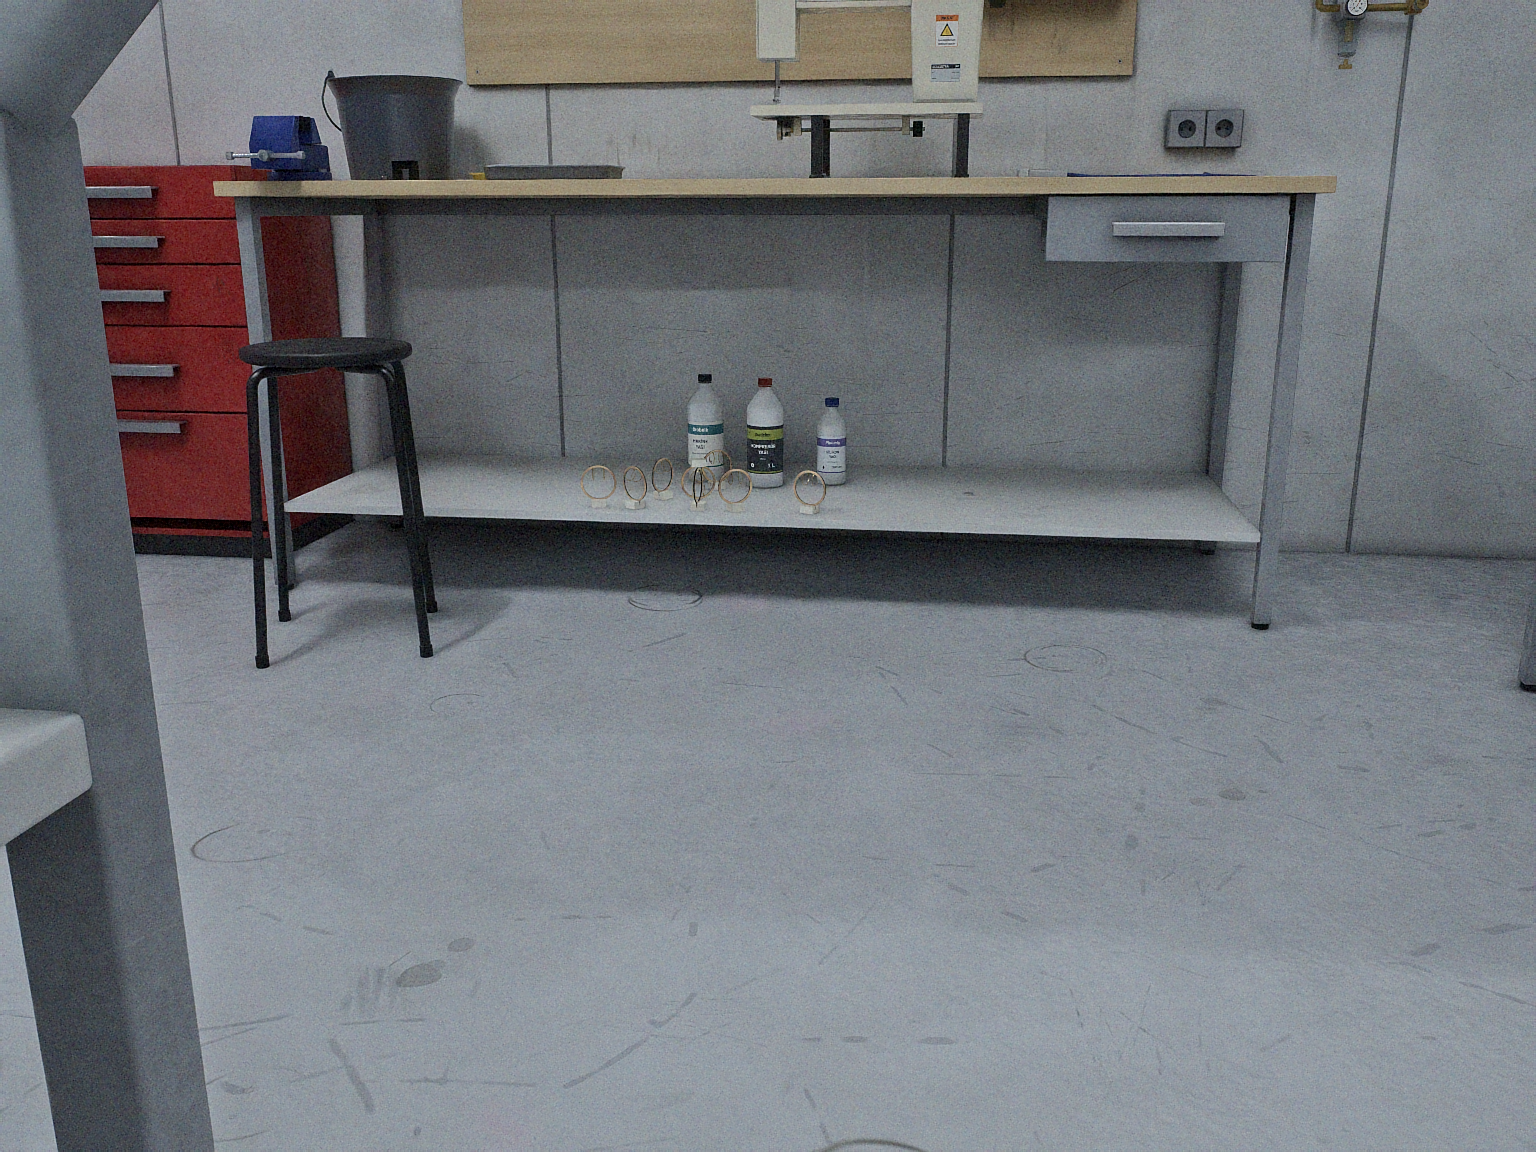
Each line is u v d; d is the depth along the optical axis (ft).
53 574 0.884
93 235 9.947
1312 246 10.200
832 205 10.417
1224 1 9.838
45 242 0.853
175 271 9.932
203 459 10.307
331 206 10.203
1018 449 10.930
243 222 9.037
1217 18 9.874
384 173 9.928
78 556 0.897
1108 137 10.199
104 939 0.958
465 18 10.582
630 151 10.734
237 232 9.787
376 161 9.905
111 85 11.193
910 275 10.682
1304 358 10.425
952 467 10.859
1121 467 10.851
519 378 11.370
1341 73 9.855
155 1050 1.006
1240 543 10.878
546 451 11.510
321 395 11.153
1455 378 10.307
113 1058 0.986
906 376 10.901
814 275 10.789
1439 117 9.841
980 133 10.322
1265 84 9.947
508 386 11.403
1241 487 10.758
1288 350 8.303
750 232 10.770
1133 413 10.723
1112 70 10.016
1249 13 9.835
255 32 10.905
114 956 0.961
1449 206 9.991
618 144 10.732
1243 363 10.500
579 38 10.500
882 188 8.303
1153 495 9.784
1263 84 9.949
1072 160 10.280
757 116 9.090
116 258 9.970
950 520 9.007
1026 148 10.304
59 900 0.955
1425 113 9.847
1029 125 10.256
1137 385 10.660
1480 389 10.303
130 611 0.956
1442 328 10.225
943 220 10.533
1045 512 9.240
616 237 10.934
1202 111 9.937
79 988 0.973
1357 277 10.214
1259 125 10.027
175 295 9.982
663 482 10.278
